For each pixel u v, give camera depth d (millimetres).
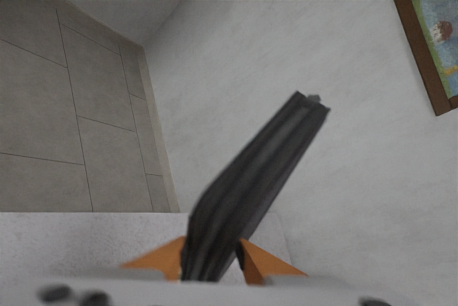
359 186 1085
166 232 713
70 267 504
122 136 1659
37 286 60
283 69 1267
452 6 891
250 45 1374
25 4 1410
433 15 919
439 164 928
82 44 1618
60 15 1556
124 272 80
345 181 1117
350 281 1122
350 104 1093
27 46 1352
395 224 1014
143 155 1751
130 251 614
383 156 1028
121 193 1539
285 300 59
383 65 1018
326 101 1151
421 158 957
